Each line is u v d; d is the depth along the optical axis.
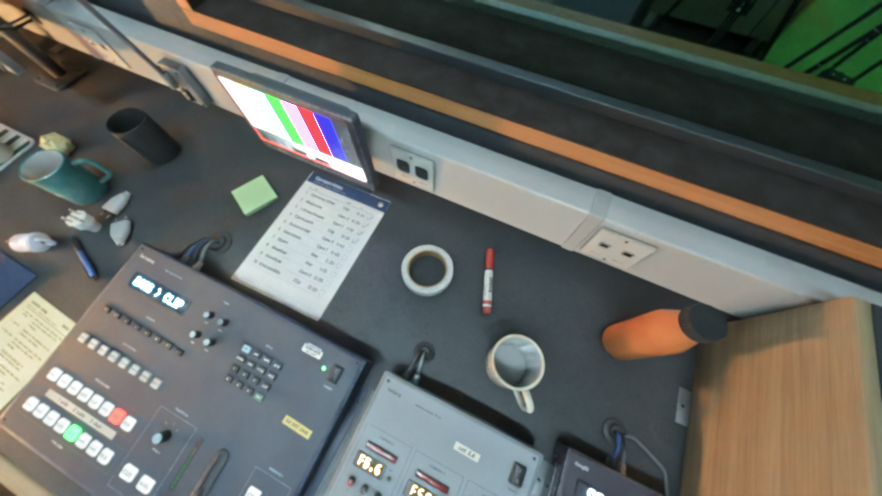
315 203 0.692
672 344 0.421
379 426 0.465
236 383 0.489
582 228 0.499
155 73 0.707
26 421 0.485
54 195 0.695
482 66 0.474
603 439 0.510
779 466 0.367
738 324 0.506
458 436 0.458
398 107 0.548
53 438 0.476
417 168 0.550
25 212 0.676
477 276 0.626
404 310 0.595
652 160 0.421
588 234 0.505
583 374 0.551
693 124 0.426
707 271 0.457
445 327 0.583
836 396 0.343
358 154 0.469
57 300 0.596
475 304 0.602
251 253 0.641
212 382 0.494
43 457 0.468
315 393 0.484
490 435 0.457
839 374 0.349
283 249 0.645
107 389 0.496
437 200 0.700
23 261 0.629
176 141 0.748
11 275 0.613
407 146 0.521
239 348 0.510
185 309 0.534
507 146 0.512
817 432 0.346
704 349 0.552
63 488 0.476
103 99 0.820
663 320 0.429
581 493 0.439
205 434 0.470
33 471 0.484
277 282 0.615
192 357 0.508
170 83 0.624
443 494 0.435
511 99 0.466
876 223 0.383
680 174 0.411
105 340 0.522
